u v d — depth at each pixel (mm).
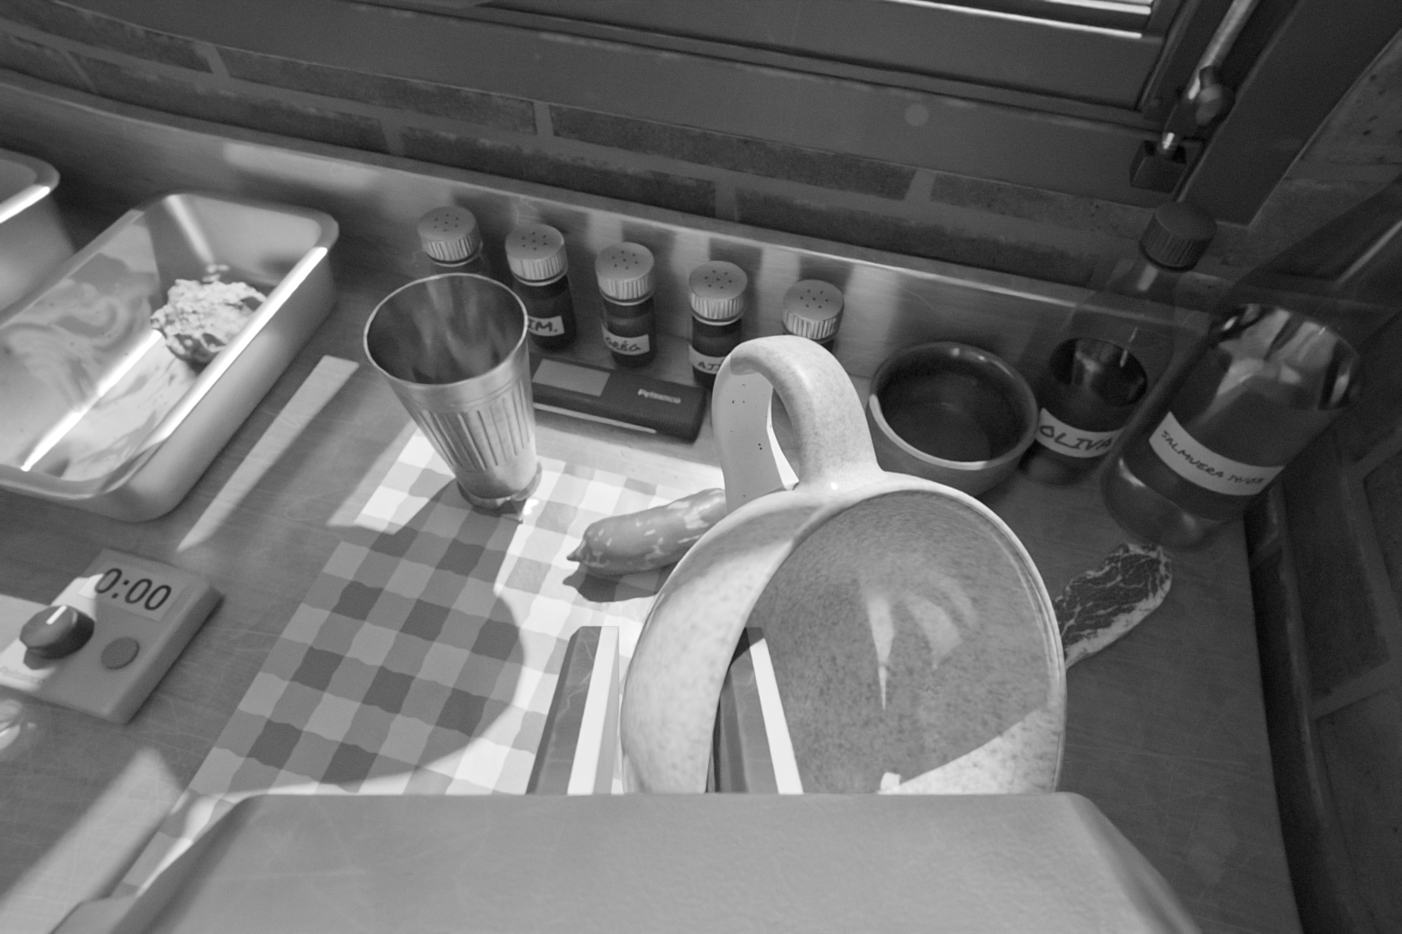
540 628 465
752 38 452
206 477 525
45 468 526
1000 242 504
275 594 477
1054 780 178
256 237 605
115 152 617
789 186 515
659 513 471
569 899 73
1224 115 363
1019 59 422
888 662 206
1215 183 435
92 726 430
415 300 442
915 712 204
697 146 508
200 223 609
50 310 532
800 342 160
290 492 519
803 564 194
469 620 468
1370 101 391
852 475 151
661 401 545
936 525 181
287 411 558
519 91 511
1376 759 405
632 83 485
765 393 179
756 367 158
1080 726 438
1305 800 448
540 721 434
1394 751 397
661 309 586
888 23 426
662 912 72
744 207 535
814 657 202
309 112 573
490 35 485
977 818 84
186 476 505
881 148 474
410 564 488
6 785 415
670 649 138
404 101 543
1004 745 190
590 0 460
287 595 477
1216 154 423
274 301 528
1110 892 76
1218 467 431
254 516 508
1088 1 401
